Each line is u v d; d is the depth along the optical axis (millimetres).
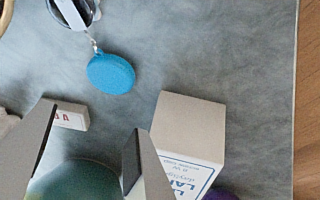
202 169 219
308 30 1140
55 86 275
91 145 353
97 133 328
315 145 1679
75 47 230
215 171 217
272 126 257
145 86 250
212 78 227
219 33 194
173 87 244
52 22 215
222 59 210
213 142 220
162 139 216
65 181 333
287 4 170
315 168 1856
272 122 253
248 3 174
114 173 390
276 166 306
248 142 283
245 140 282
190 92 244
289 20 178
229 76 222
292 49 193
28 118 124
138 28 204
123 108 281
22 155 108
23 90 290
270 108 240
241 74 218
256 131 267
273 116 247
